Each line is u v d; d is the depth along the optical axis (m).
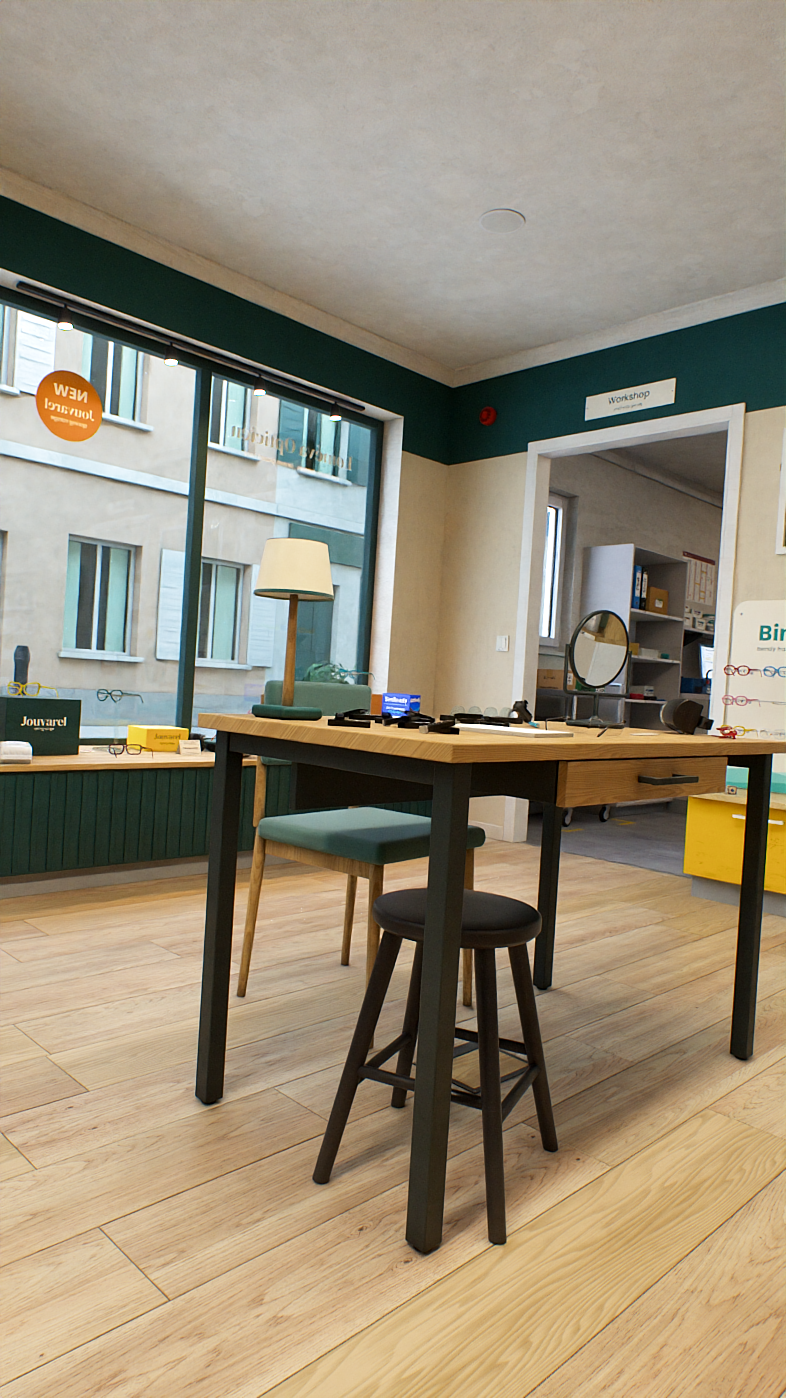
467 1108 1.743
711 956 2.898
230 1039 2.004
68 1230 1.291
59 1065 1.821
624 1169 1.552
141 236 3.776
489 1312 1.175
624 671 6.088
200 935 2.784
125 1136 1.561
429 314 4.441
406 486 5.055
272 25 2.538
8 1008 2.103
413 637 5.163
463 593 5.174
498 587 4.991
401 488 5.028
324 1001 2.277
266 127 3.011
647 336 4.364
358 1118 1.677
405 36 2.549
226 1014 1.705
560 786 1.458
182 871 3.575
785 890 3.460
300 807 1.594
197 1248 1.269
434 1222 1.291
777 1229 1.402
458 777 1.275
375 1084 1.823
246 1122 1.635
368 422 5.033
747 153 2.992
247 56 2.672
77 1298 1.153
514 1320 1.162
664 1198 1.469
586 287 4.043
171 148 3.166
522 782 1.513
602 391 4.551
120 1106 1.667
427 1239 1.282
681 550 7.379
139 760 3.436
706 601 7.739
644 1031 2.206
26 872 3.090
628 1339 1.141
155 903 3.132
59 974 2.355
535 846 4.779
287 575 1.601
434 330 4.636
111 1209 1.347
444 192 3.339
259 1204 1.384
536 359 4.824
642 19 2.431
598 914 3.366
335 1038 2.045
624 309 4.247
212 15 2.514
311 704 2.348
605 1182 1.507
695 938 3.108
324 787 1.632
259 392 4.391
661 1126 1.719
